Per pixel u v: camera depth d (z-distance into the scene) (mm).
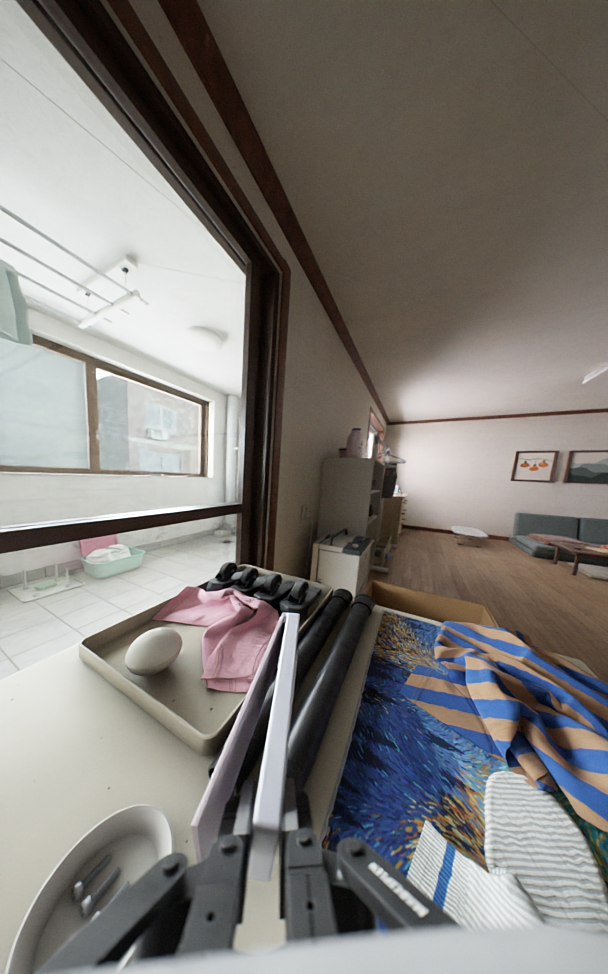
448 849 188
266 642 403
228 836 88
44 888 157
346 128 636
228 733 263
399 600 964
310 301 1123
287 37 508
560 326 1378
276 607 503
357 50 520
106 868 174
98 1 393
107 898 162
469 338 1527
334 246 960
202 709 294
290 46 519
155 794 217
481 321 1364
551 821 208
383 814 210
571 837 199
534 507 3108
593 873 180
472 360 1796
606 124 610
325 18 485
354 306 1288
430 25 488
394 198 789
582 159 677
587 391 2275
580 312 1263
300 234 909
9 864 176
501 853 188
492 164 695
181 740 262
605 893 172
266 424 961
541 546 2512
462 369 1943
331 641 432
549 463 2996
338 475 1462
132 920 66
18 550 403
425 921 65
